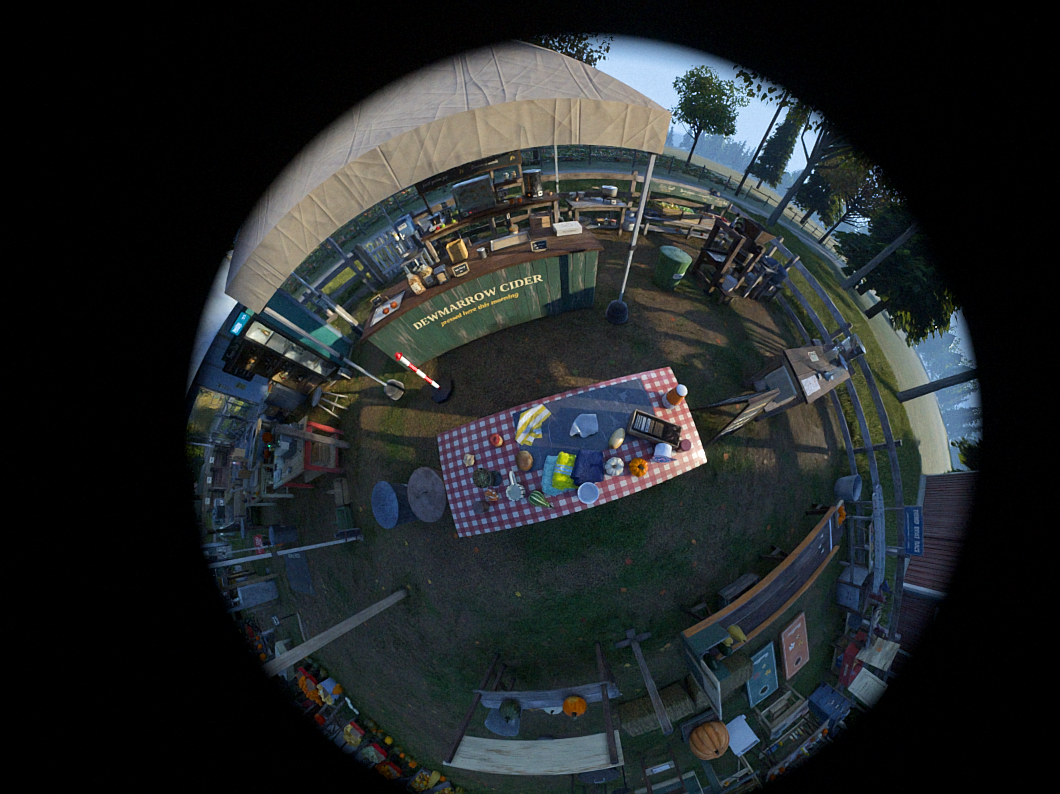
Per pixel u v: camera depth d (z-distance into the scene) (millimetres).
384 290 2553
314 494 1592
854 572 1258
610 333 2221
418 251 1886
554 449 1029
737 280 2181
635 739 916
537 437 1037
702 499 1855
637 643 1387
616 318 2151
